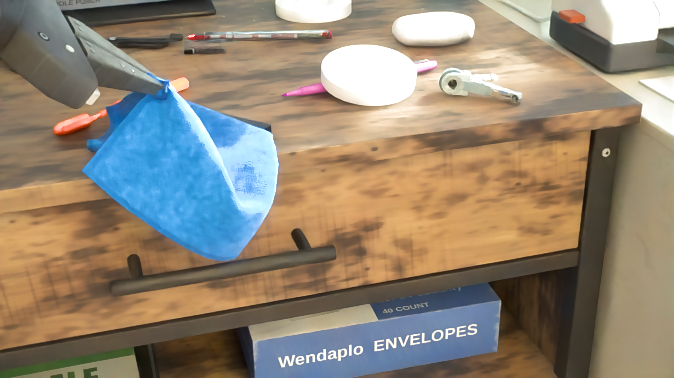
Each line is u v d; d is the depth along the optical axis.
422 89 0.822
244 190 0.696
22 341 0.737
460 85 0.799
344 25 0.985
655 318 0.843
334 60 0.820
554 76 0.848
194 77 0.853
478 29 0.969
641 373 0.878
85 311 0.742
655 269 0.833
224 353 0.982
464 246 0.825
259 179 0.698
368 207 0.779
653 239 0.829
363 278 0.808
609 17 0.880
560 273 0.919
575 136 0.811
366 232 0.789
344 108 0.785
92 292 0.737
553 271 0.932
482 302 0.950
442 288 0.838
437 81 0.839
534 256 0.858
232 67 0.875
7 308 0.722
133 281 0.697
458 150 0.782
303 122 0.760
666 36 0.898
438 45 0.919
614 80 0.894
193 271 0.709
